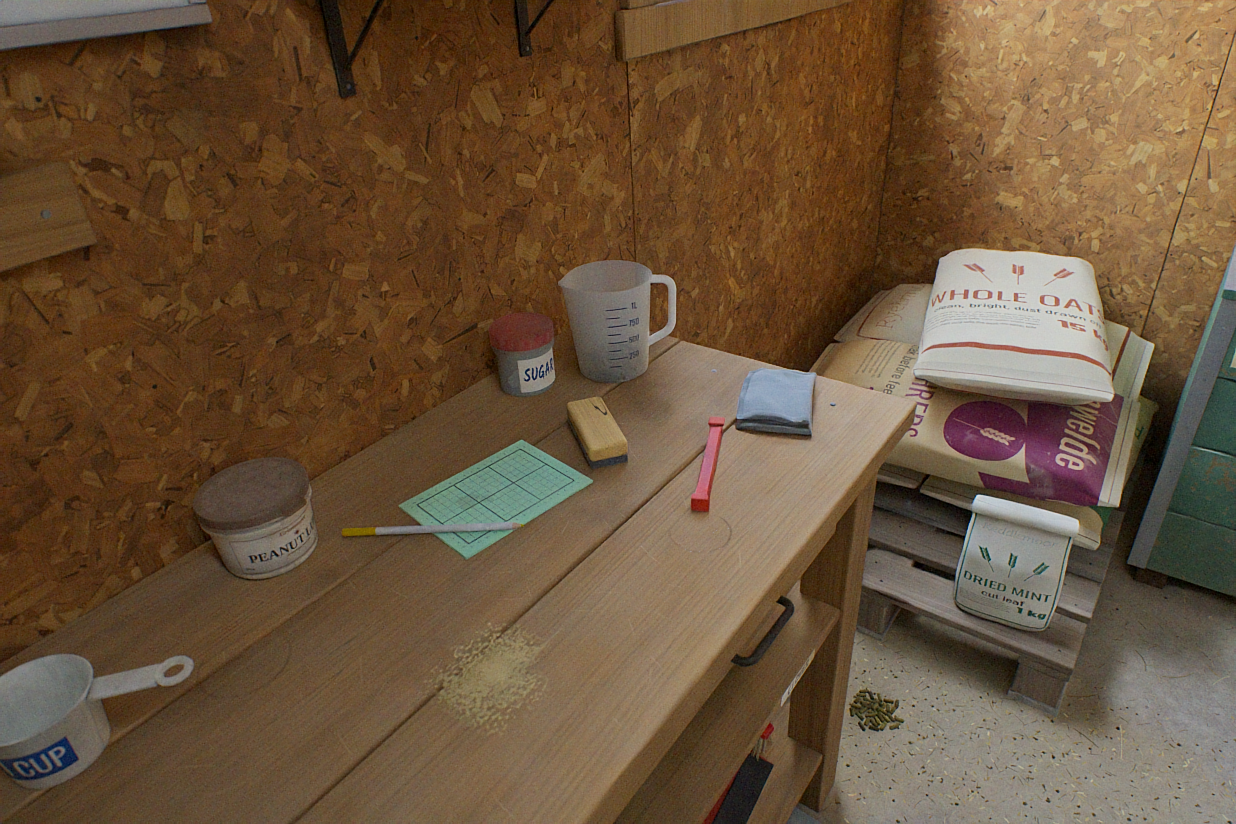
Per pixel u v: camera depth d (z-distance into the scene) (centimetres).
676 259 153.0
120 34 68.3
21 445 72.3
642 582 79.7
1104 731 153.1
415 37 93.6
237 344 86.3
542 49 110.3
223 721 68.2
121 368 77.4
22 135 66.1
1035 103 201.4
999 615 157.8
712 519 87.5
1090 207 204.4
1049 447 161.2
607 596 78.4
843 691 131.5
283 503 79.7
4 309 68.4
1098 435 163.6
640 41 123.8
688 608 76.4
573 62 115.9
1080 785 144.1
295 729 67.1
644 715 66.4
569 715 66.8
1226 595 180.6
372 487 96.0
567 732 65.4
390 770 63.3
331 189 90.2
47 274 70.3
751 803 127.4
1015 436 164.3
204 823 60.3
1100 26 186.8
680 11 129.9
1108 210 202.3
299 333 92.0
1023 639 156.0
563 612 76.8
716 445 97.1
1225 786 142.3
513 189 113.2
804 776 131.0
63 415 74.4
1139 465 201.0
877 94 210.8
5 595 74.6
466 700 68.6
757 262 181.1
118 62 70.2
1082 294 177.9
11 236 65.8
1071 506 169.3
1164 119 187.4
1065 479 158.3
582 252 129.6
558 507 90.8
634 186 135.9
